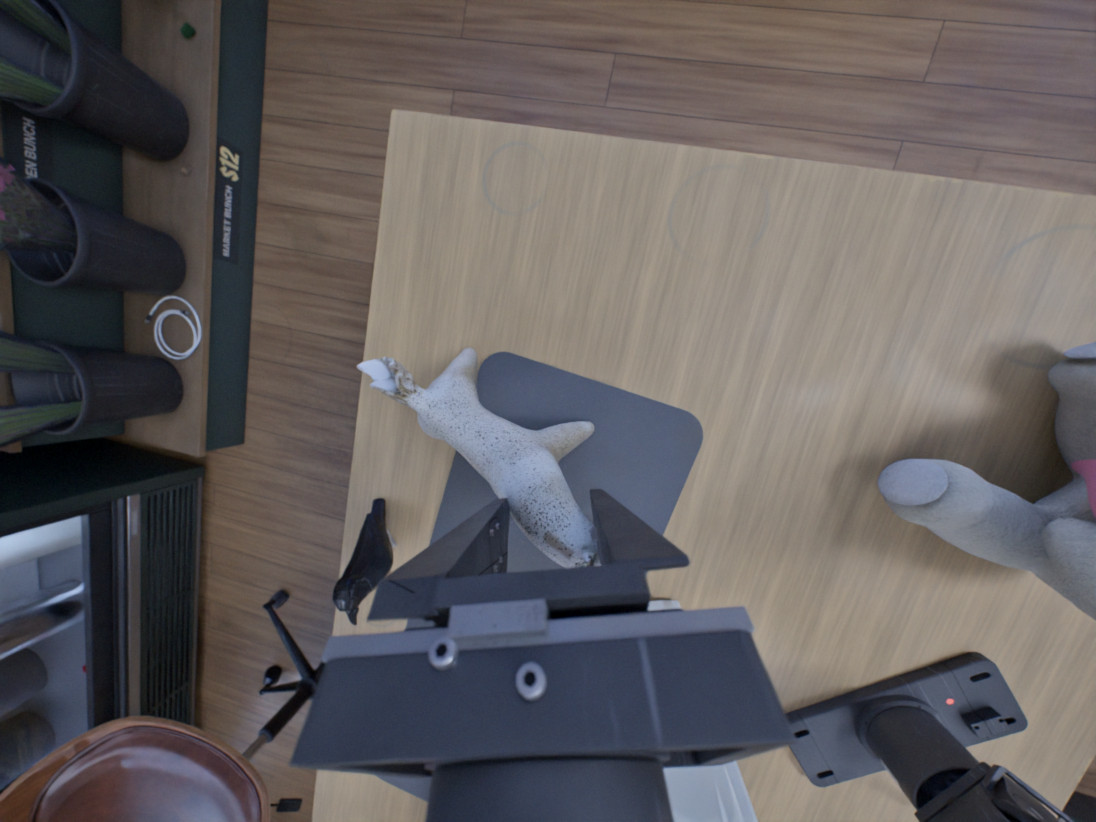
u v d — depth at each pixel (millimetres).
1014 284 266
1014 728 302
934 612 308
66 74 875
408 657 80
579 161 300
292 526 1323
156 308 1089
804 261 285
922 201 267
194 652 1445
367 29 1025
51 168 912
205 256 1038
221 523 1373
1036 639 299
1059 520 213
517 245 318
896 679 319
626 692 70
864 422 295
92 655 1142
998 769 240
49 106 775
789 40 875
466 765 71
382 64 1033
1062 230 257
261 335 1225
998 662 306
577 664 75
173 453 1359
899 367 285
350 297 1154
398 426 362
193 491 1289
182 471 1236
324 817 461
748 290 294
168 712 1384
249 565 1382
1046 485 281
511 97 992
